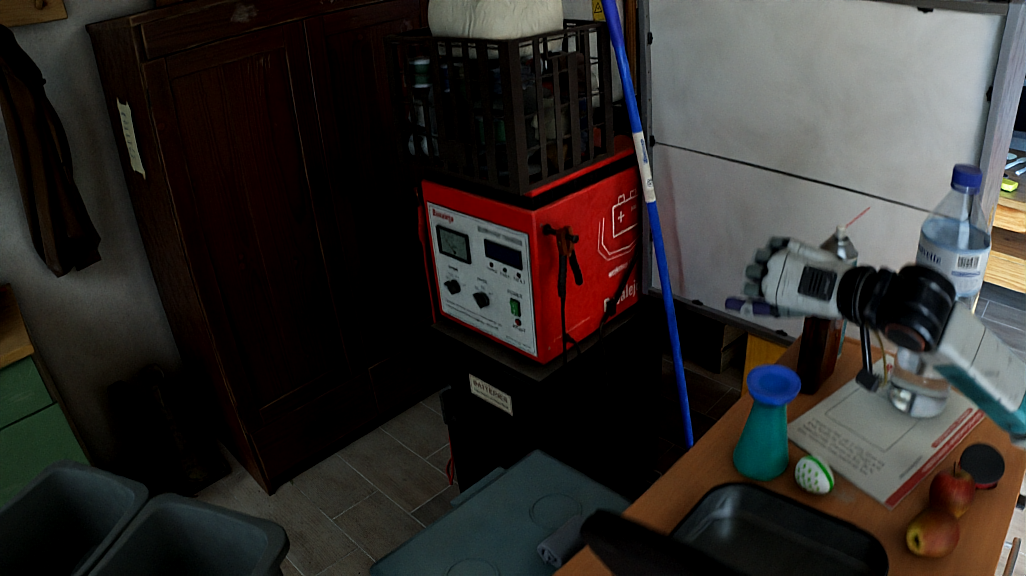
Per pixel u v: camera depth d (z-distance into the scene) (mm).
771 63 1264
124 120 1739
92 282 2044
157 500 963
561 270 1428
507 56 1220
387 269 2262
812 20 1160
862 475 825
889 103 1120
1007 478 777
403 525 2048
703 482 861
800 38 1195
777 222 1403
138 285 2181
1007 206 2073
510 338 1620
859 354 1068
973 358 604
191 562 1016
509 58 1220
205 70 1600
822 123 1239
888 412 927
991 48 945
